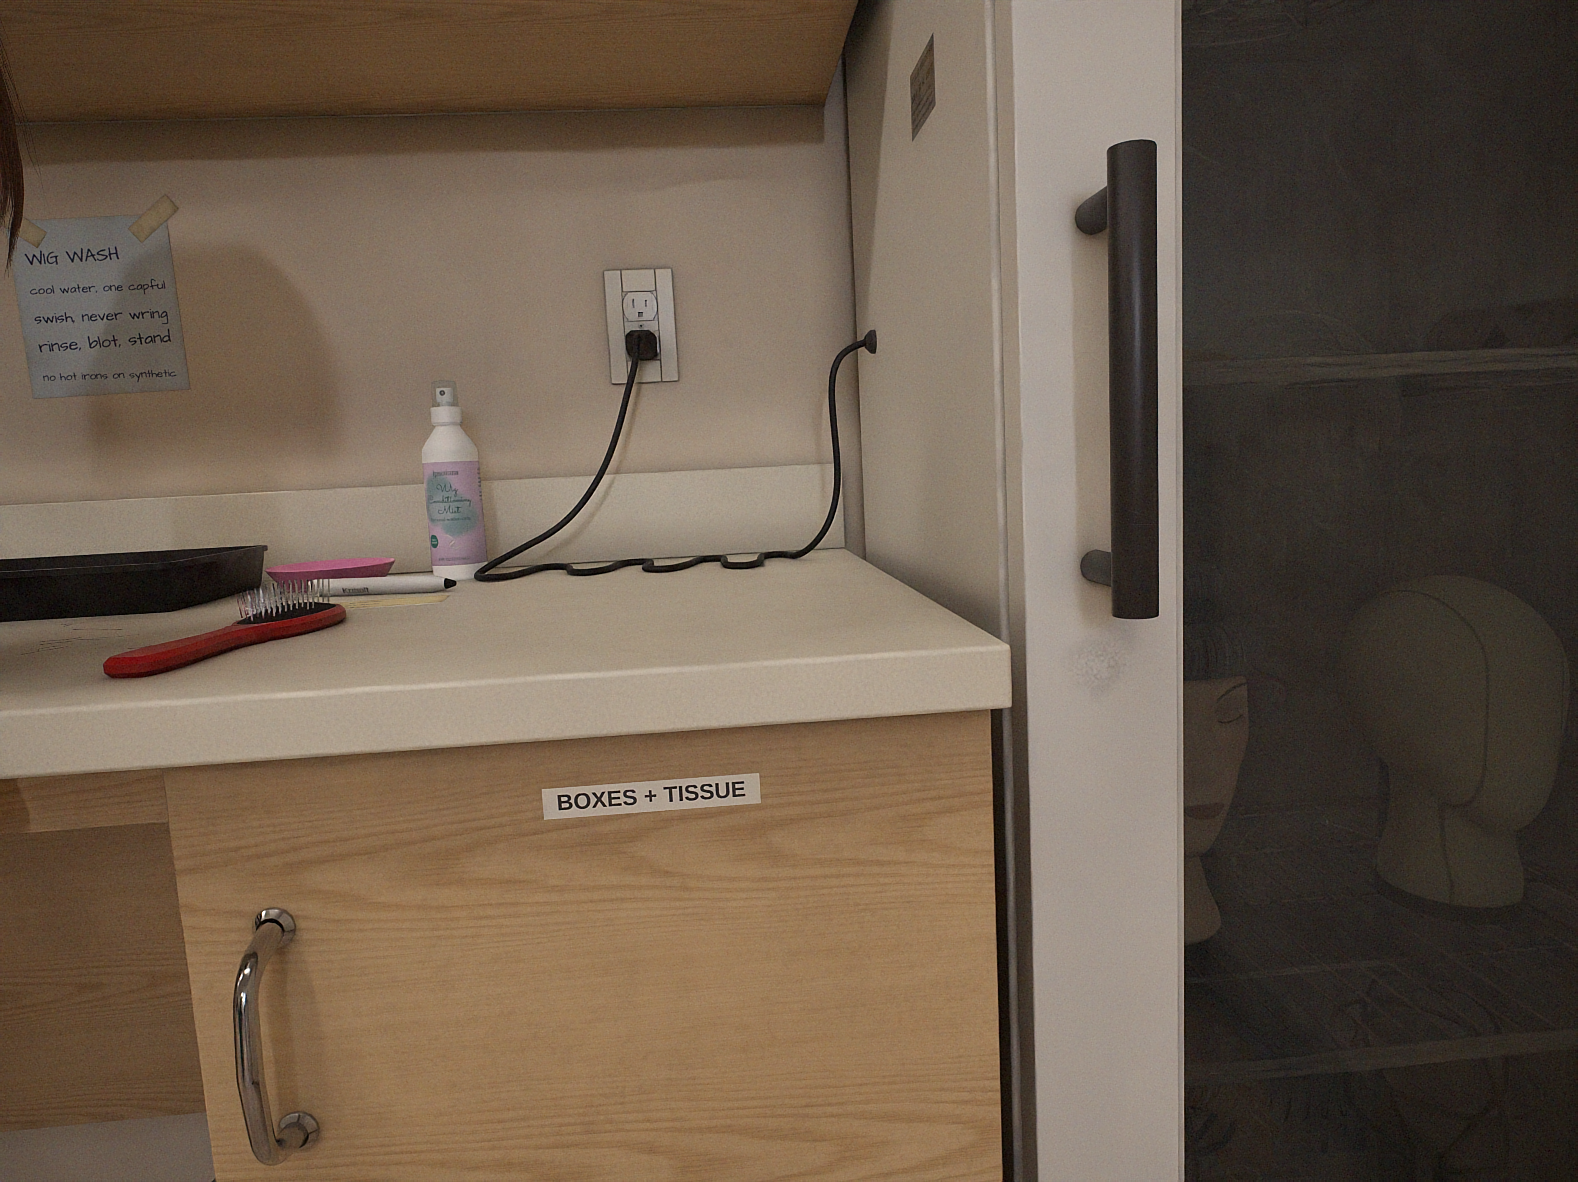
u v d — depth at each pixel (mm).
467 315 1021
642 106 999
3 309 984
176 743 458
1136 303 462
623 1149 533
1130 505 474
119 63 838
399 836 503
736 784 514
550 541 1035
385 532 1020
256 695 460
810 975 530
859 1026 536
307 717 462
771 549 1055
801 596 699
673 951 522
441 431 921
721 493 1044
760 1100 536
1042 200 512
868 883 527
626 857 514
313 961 507
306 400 1018
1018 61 503
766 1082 535
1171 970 570
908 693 485
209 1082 510
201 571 836
